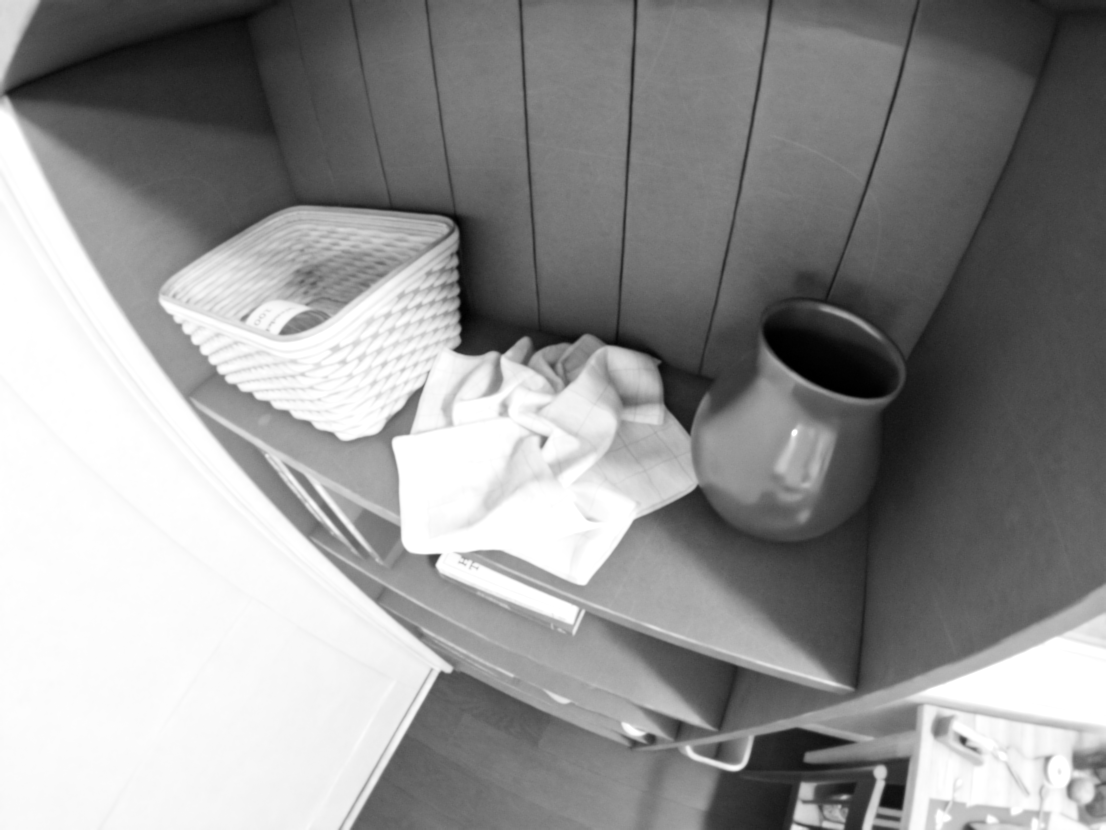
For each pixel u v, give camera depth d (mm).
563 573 283
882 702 209
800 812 818
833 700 246
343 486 327
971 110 177
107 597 397
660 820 1134
